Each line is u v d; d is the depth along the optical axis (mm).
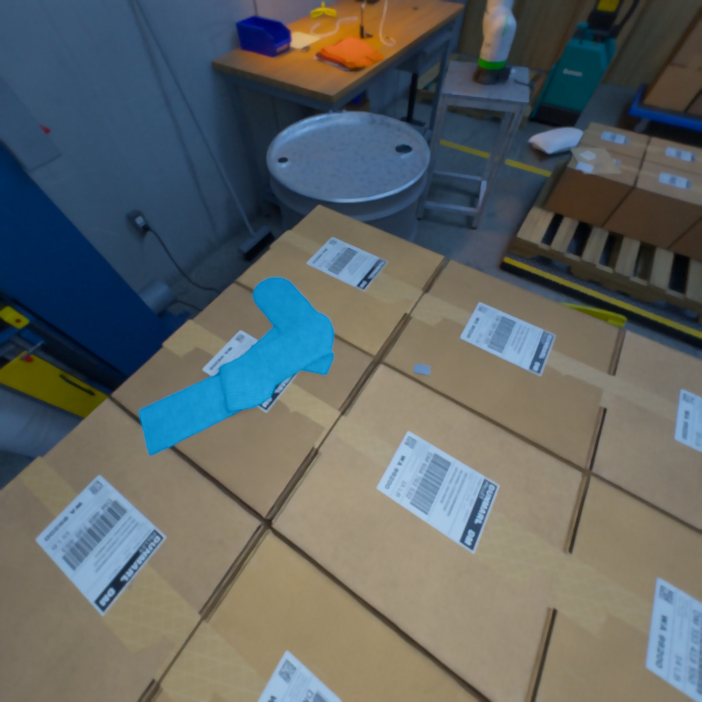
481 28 3651
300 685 360
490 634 381
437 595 401
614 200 1820
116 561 422
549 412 521
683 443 493
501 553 423
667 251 1850
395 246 725
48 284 1066
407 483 468
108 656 375
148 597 403
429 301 642
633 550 424
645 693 355
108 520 447
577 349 582
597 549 424
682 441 495
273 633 384
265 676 365
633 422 511
